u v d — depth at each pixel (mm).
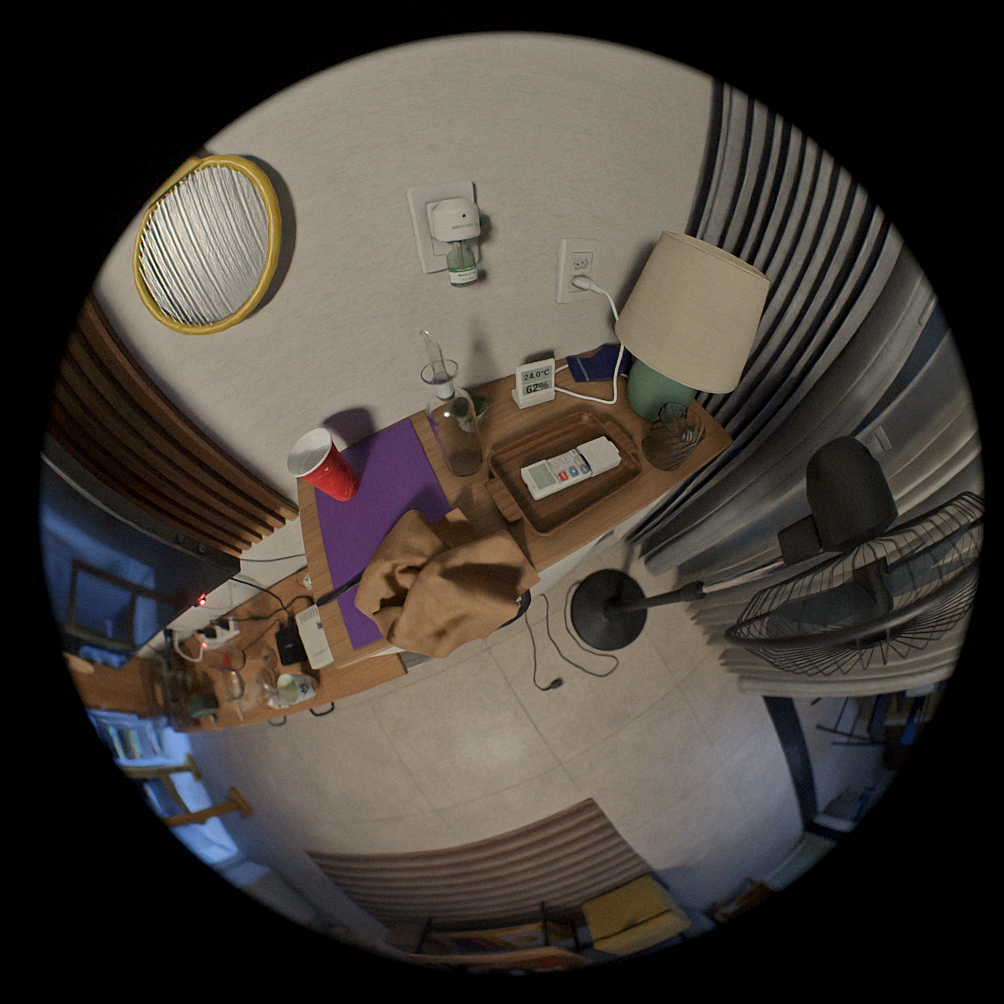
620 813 623
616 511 374
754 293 171
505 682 948
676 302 231
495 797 706
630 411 460
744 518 553
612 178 200
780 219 119
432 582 286
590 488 387
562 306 414
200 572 216
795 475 372
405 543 312
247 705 432
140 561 122
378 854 463
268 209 83
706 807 543
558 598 1094
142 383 99
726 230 227
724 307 199
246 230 86
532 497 382
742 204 151
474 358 435
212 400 213
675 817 555
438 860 492
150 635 180
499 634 1035
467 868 473
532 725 864
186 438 198
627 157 162
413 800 678
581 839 563
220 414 236
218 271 105
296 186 87
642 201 244
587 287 343
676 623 1015
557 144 141
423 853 509
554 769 767
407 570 319
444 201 162
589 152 156
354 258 204
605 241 313
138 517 109
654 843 486
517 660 987
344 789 659
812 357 238
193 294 92
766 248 182
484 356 441
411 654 648
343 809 594
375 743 802
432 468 412
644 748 776
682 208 258
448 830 605
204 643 470
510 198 211
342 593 323
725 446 427
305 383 302
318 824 500
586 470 377
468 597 280
